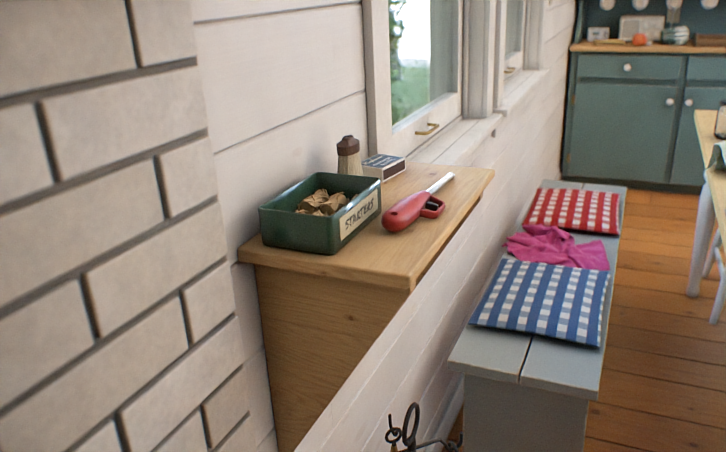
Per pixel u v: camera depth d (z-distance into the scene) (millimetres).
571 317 1504
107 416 550
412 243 729
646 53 3409
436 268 1548
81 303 498
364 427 1206
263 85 747
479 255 1999
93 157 494
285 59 786
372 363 1206
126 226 535
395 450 1045
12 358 446
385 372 1282
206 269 657
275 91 773
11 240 436
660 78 3411
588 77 3572
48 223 462
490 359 1425
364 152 1050
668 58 3359
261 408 833
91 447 526
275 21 755
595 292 1618
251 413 810
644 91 3467
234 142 706
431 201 841
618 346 2224
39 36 436
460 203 848
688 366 2101
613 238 2030
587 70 3542
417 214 782
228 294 687
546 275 1698
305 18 819
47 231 462
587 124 3653
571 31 3632
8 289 438
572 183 2556
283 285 765
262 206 726
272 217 712
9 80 419
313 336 777
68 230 480
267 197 785
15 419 455
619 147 3631
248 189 744
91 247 502
